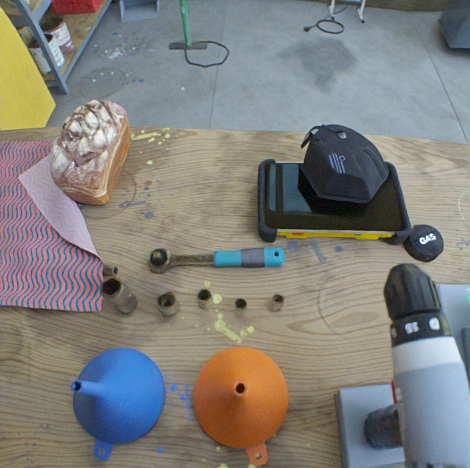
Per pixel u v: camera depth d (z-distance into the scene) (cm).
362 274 49.3
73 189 49.9
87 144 48.7
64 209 52.6
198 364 43.9
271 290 48.3
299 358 44.0
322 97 194.9
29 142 62.2
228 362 40.4
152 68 209.5
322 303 47.4
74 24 220.8
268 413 37.7
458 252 50.6
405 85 200.9
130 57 215.9
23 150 61.4
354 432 37.3
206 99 195.3
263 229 48.4
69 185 49.0
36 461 38.3
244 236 52.4
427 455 22.3
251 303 47.5
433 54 218.9
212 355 44.4
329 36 224.7
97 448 39.0
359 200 48.3
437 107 192.3
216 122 186.8
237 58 212.6
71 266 49.0
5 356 44.3
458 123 186.5
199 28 230.1
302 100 193.9
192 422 40.8
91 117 50.6
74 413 41.2
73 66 214.6
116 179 56.3
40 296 47.3
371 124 184.7
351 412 38.3
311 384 42.6
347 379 42.8
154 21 237.0
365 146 49.0
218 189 56.6
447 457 21.6
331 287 48.4
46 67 188.0
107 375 37.5
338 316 46.5
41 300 46.9
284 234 49.7
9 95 146.5
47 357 44.4
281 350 44.5
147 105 193.8
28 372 43.4
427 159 59.1
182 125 186.1
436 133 182.1
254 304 47.4
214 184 57.1
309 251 51.1
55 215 53.3
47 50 171.5
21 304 46.3
